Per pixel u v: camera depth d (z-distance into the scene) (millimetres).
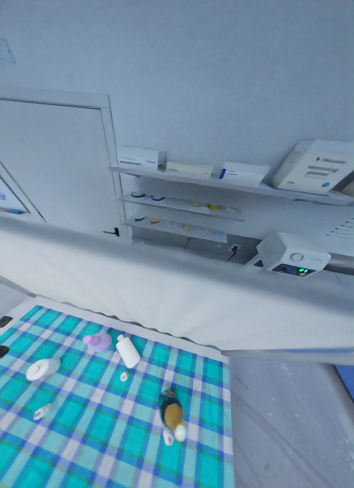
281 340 389
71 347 722
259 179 626
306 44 443
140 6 456
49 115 754
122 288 392
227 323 392
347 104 513
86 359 689
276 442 982
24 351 691
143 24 480
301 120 568
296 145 586
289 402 1147
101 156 862
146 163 656
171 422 432
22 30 549
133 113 668
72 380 627
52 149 897
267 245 873
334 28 415
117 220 1278
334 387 1250
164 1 441
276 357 461
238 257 1276
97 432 524
